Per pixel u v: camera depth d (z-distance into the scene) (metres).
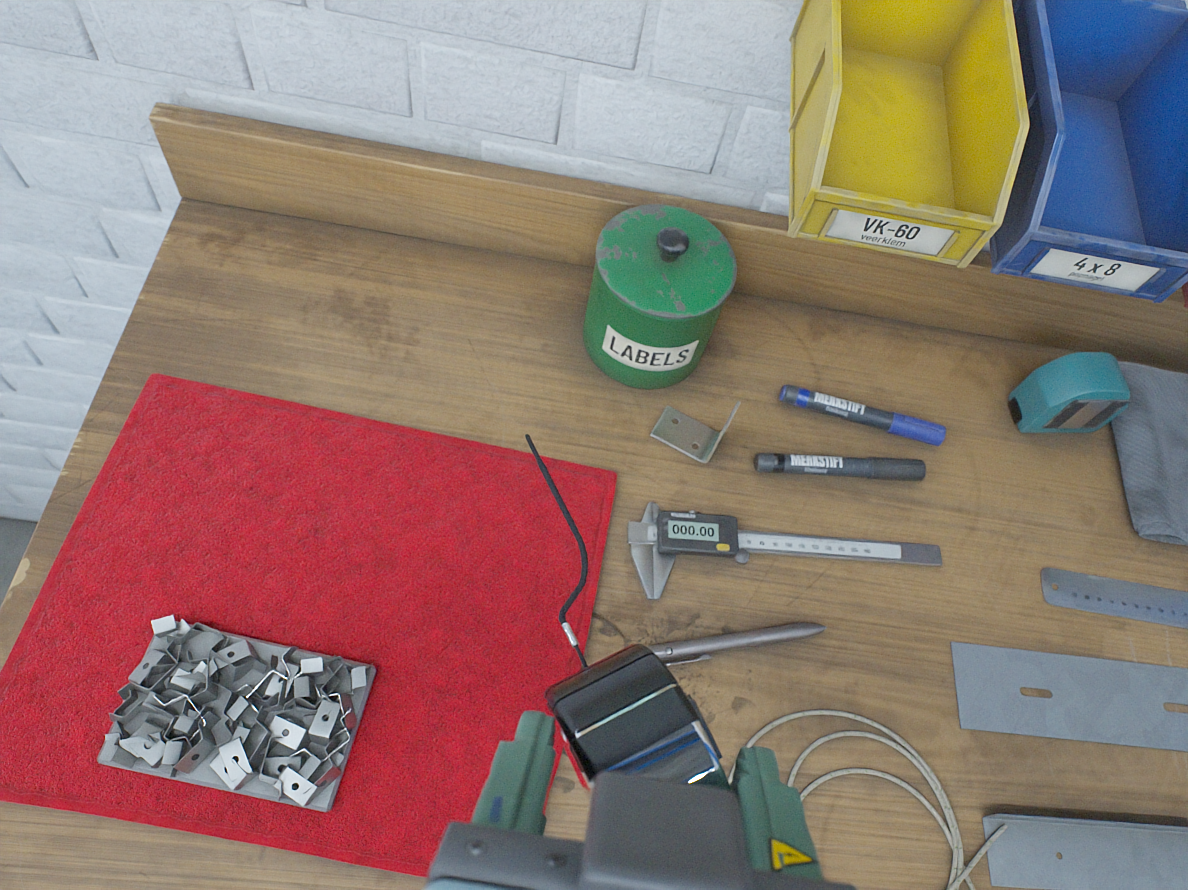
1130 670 0.627
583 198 0.650
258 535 0.567
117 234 0.774
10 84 0.638
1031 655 0.620
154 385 0.604
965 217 0.452
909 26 0.526
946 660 0.609
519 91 0.605
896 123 0.522
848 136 0.511
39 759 0.488
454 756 0.524
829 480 0.661
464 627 0.561
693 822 0.174
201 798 0.492
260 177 0.658
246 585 0.551
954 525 0.661
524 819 0.220
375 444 0.610
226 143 0.631
